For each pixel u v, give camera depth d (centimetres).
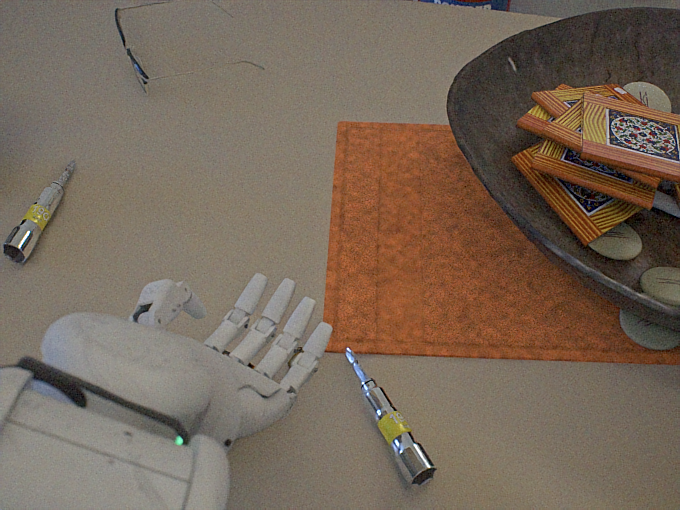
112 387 32.9
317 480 62.1
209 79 92.8
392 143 85.7
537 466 63.0
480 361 69.1
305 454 63.5
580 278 65.1
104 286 73.7
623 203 75.1
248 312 58.5
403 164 83.7
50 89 91.4
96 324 36.3
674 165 67.7
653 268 72.6
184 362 36.6
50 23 99.5
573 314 71.8
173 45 96.8
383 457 63.4
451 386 67.5
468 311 71.9
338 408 66.1
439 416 65.7
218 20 100.1
